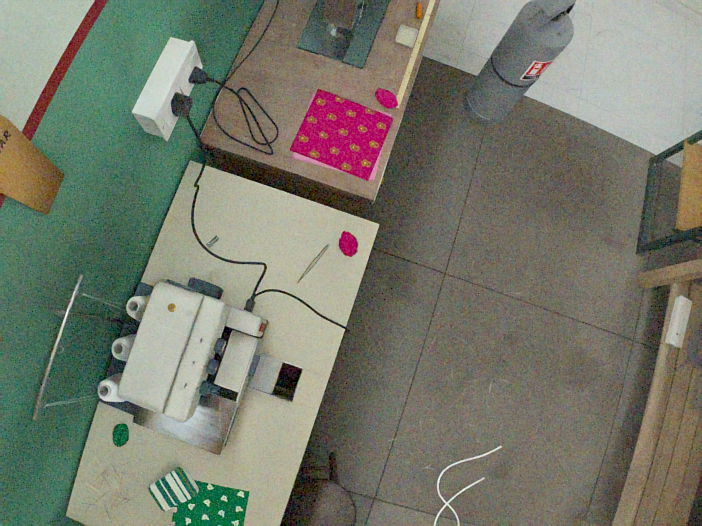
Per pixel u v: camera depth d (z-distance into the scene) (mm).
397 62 1177
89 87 605
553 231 1958
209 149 1238
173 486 948
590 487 1797
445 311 1861
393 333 1829
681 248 2011
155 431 985
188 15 815
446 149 1972
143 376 766
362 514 1708
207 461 985
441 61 2041
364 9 1036
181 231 1060
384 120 1146
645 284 1902
